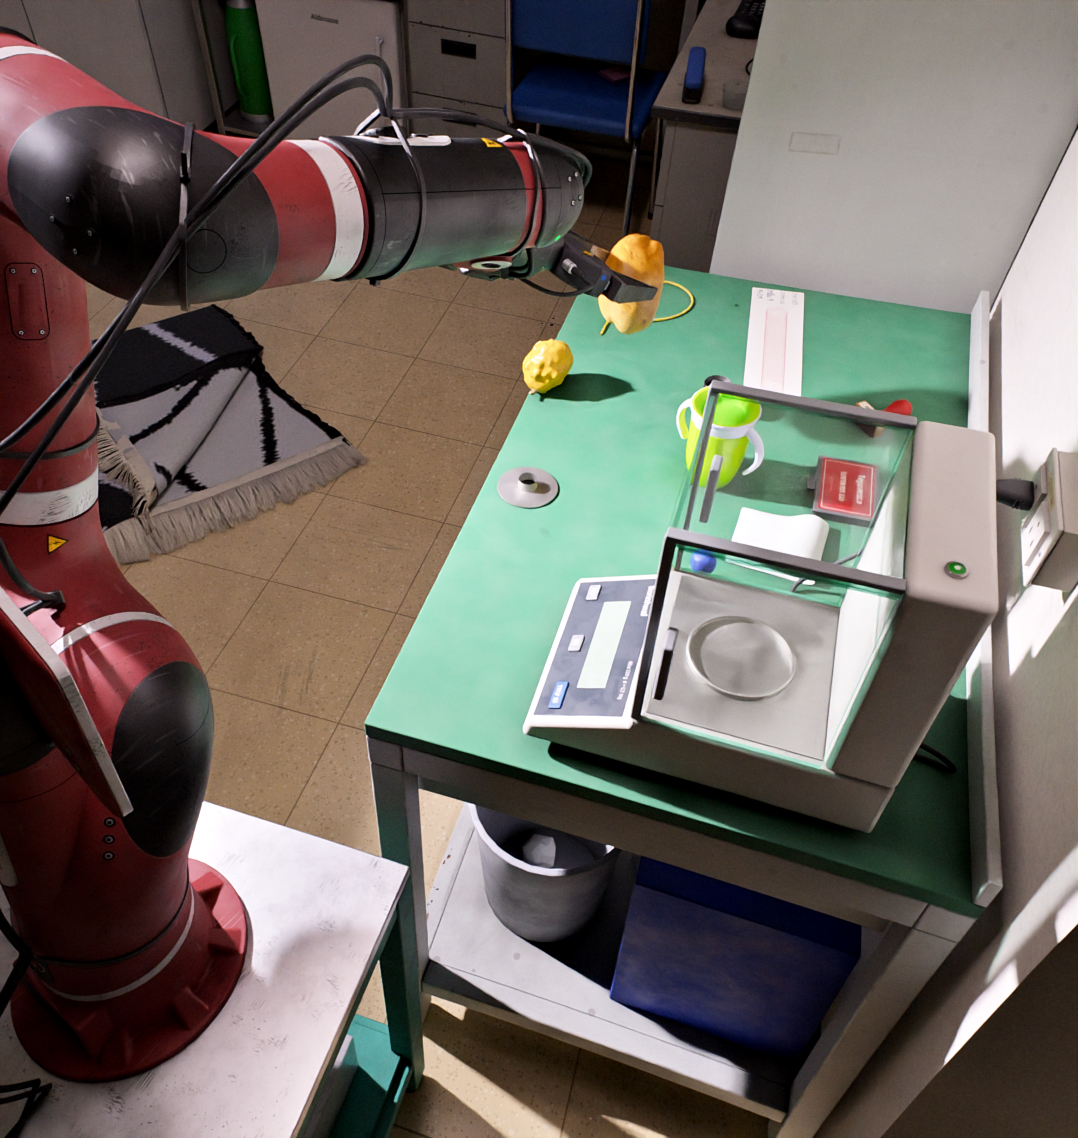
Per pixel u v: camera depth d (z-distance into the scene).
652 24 3.310
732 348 1.510
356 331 2.888
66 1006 0.922
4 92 0.621
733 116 2.131
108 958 0.866
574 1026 1.435
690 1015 1.415
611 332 1.530
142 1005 0.943
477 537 1.216
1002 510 1.241
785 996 1.290
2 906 1.056
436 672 1.072
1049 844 0.869
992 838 0.919
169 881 0.844
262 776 1.874
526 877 1.343
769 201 1.583
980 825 0.940
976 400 1.381
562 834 1.630
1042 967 0.844
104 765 0.635
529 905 1.411
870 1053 1.176
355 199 0.687
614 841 1.122
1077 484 0.952
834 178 1.535
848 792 0.904
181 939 0.945
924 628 0.743
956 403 1.428
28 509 0.816
